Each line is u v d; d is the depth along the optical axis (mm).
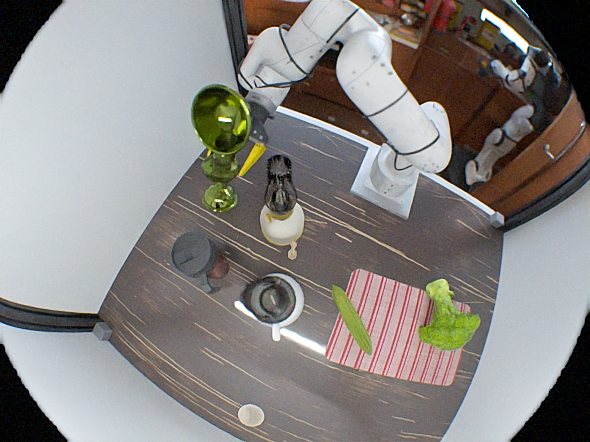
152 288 500
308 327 476
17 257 204
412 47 1124
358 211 585
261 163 641
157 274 515
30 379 104
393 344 454
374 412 390
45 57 130
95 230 395
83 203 342
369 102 275
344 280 517
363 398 407
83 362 289
